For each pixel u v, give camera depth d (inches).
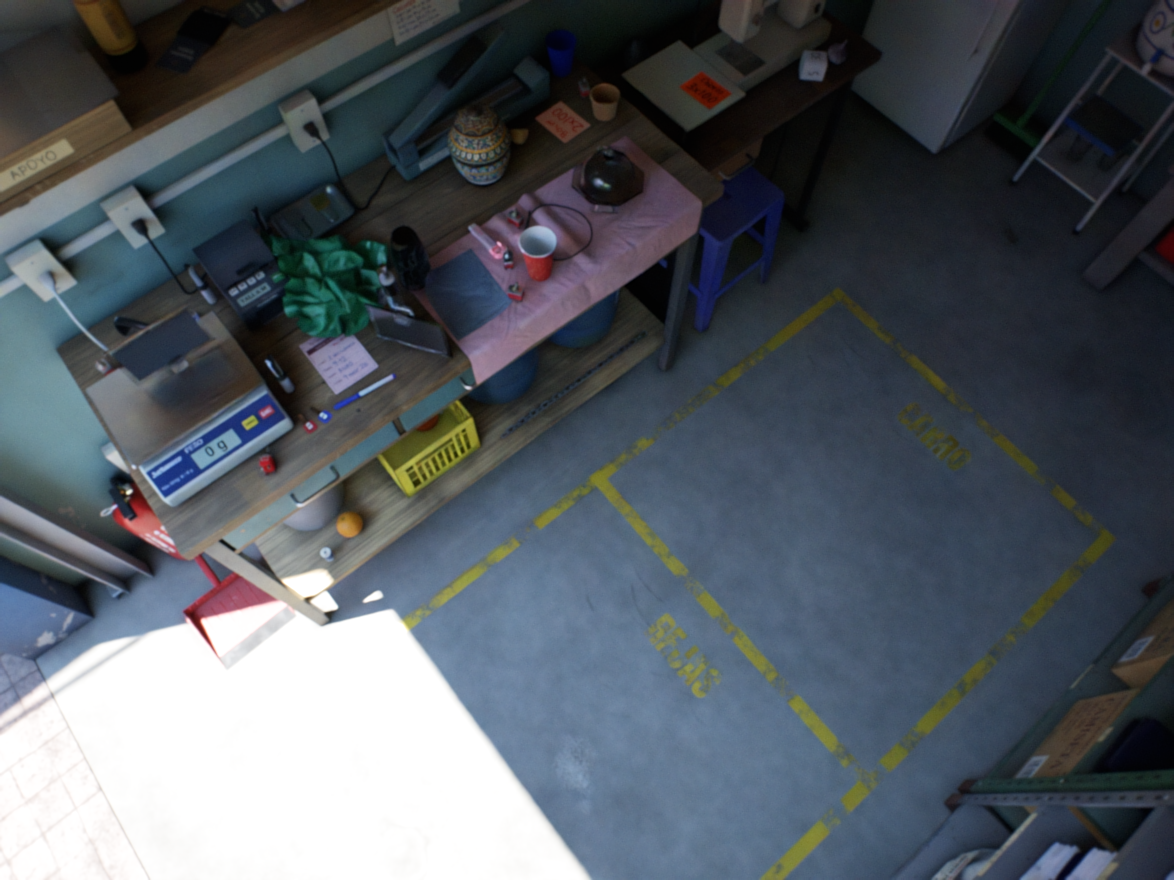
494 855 81.96
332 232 71.24
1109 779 60.02
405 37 66.97
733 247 113.03
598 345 98.12
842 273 111.25
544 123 76.40
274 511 65.62
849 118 123.09
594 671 89.51
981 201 116.53
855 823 83.10
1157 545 95.24
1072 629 91.21
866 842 82.35
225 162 63.97
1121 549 95.06
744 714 87.61
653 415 102.36
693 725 87.16
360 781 84.84
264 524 66.08
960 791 83.92
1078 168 111.48
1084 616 91.81
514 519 96.75
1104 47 108.44
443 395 70.07
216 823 83.08
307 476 62.83
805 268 111.58
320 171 71.89
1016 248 113.09
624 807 83.82
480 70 75.52
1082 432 101.36
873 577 93.79
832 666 89.67
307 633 91.20
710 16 89.37
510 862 81.70
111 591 91.41
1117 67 105.91
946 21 103.39
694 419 102.13
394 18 64.87
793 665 89.73
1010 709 87.67
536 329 69.38
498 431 93.45
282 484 61.50
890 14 109.51
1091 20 102.40
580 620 91.82
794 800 84.04
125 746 86.14
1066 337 107.10
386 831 82.86
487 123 68.05
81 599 92.03
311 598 85.72
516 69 75.63
